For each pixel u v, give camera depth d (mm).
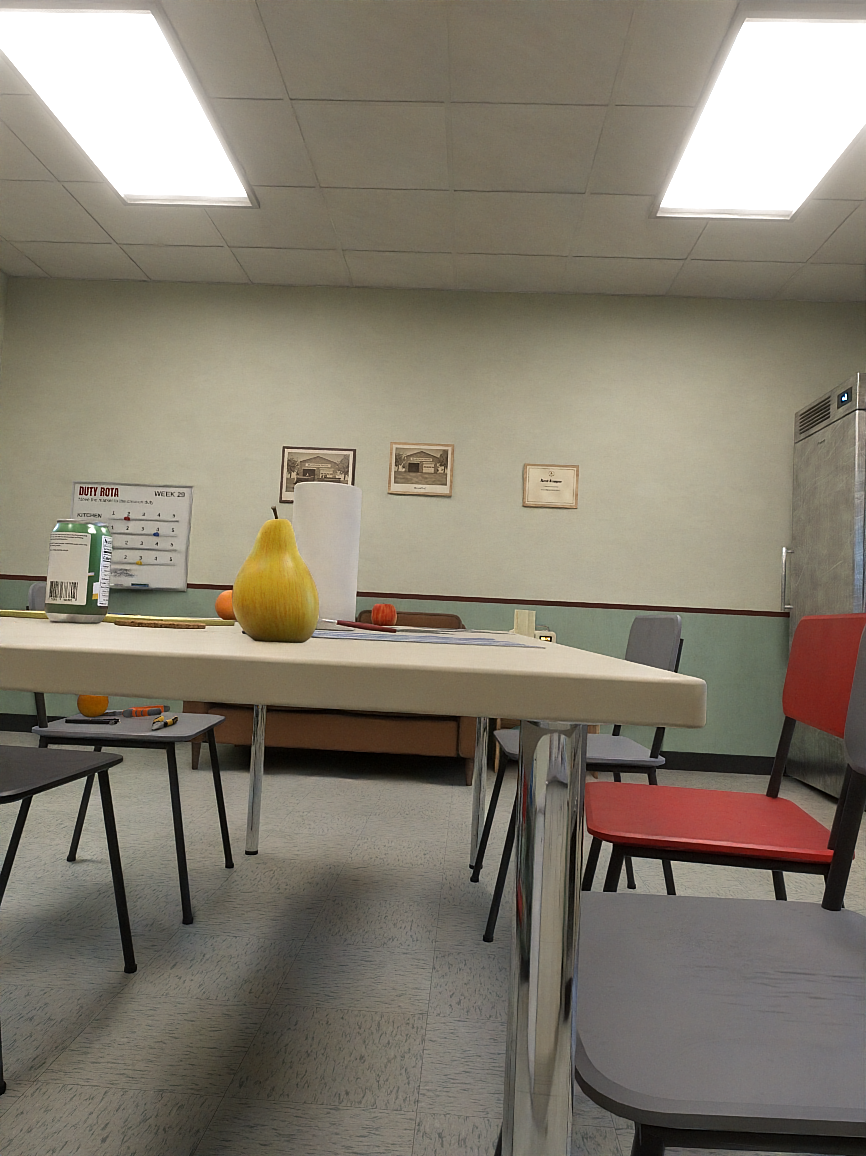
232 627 1089
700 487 4533
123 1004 1524
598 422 4583
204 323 4725
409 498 4605
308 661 410
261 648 502
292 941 1857
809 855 1179
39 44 2766
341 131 3199
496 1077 1342
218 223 4010
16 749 1672
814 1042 621
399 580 4578
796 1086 558
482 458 4600
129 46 2753
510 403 4613
